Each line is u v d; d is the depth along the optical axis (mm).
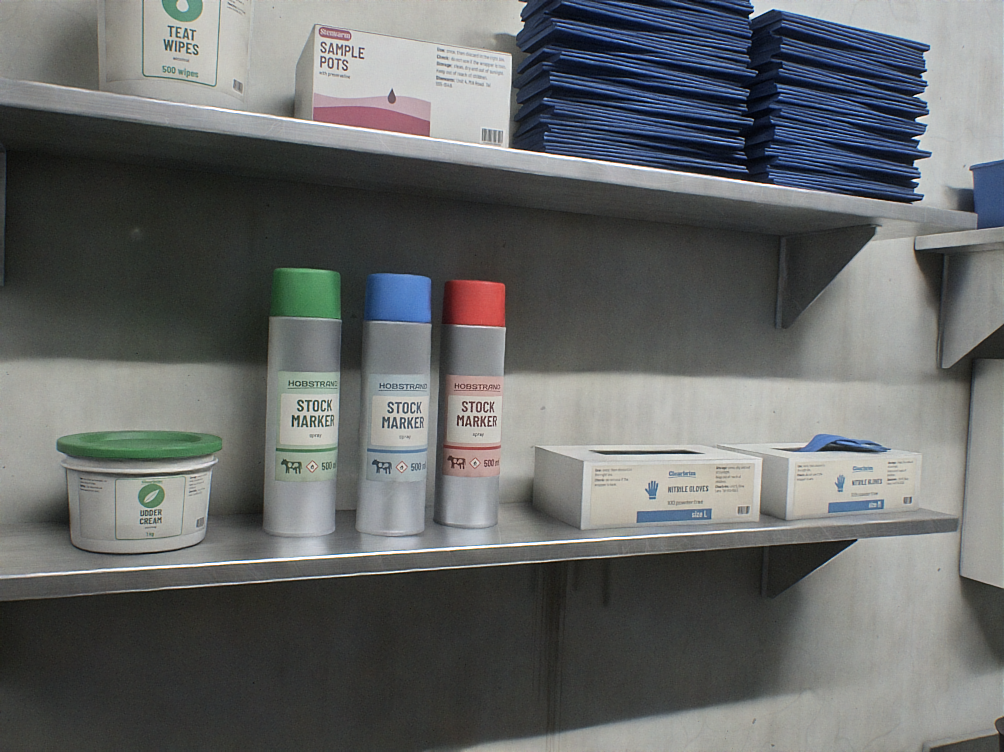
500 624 1030
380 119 773
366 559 759
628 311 1078
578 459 894
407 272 960
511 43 995
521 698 1047
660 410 1105
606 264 1061
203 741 900
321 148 734
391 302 818
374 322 822
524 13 932
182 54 707
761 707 1199
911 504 1076
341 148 732
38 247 815
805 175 1000
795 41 973
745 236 1143
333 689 953
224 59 730
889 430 1267
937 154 1275
